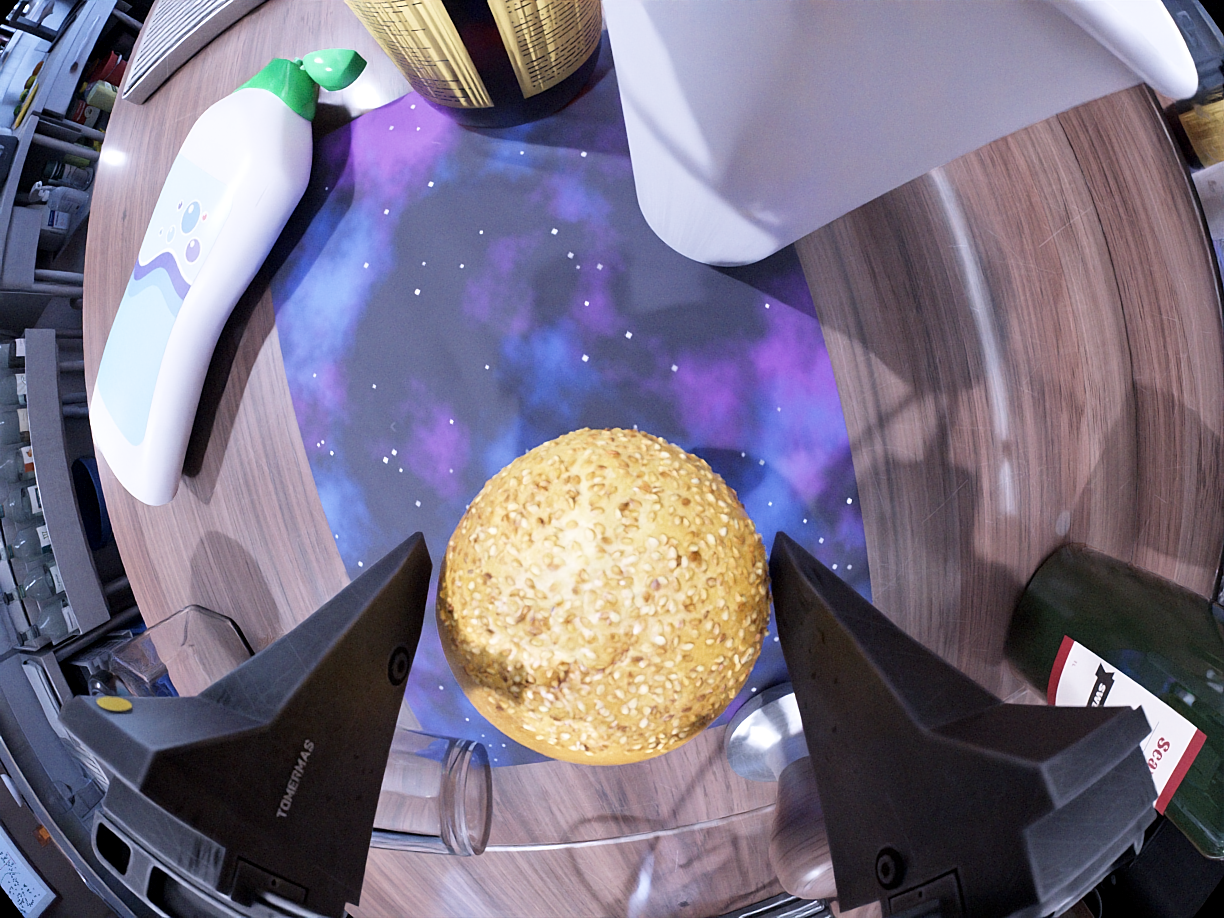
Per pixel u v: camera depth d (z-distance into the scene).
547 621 0.082
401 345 0.169
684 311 0.165
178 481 0.167
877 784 0.055
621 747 0.085
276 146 0.124
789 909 0.193
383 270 0.165
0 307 0.416
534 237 0.163
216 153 0.118
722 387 0.168
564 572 0.083
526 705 0.083
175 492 0.167
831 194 0.074
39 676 0.416
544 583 0.083
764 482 0.172
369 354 0.170
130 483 0.144
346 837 0.059
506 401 0.171
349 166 0.159
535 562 0.084
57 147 0.460
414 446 0.174
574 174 0.159
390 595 0.083
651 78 0.061
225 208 0.124
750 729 0.174
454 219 0.162
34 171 0.448
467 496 0.176
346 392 0.172
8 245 0.375
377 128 0.157
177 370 0.142
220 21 0.132
